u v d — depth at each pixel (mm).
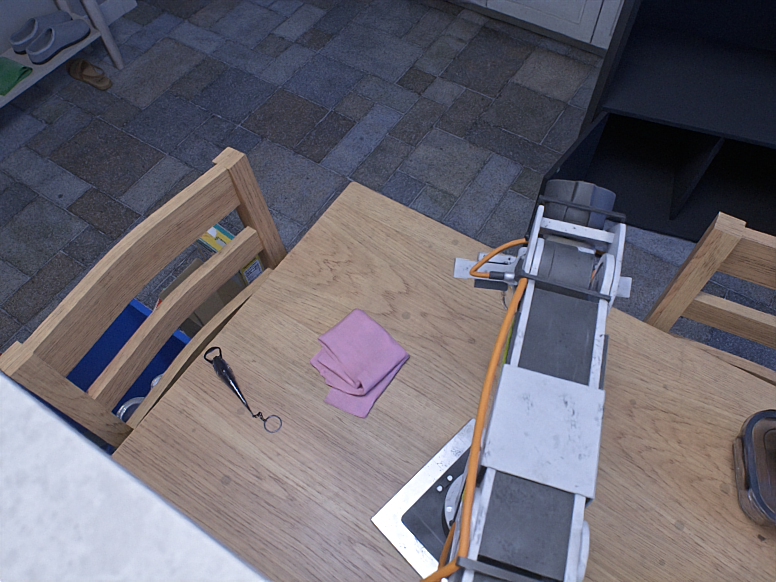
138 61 2396
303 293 927
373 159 2086
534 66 2331
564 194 505
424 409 824
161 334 852
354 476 778
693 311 856
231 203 851
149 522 203
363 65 2353
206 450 800
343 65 2356
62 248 1909
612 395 829
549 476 349
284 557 728
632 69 1641
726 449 786
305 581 713
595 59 2346
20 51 2138
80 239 1927
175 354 1448
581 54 2364
